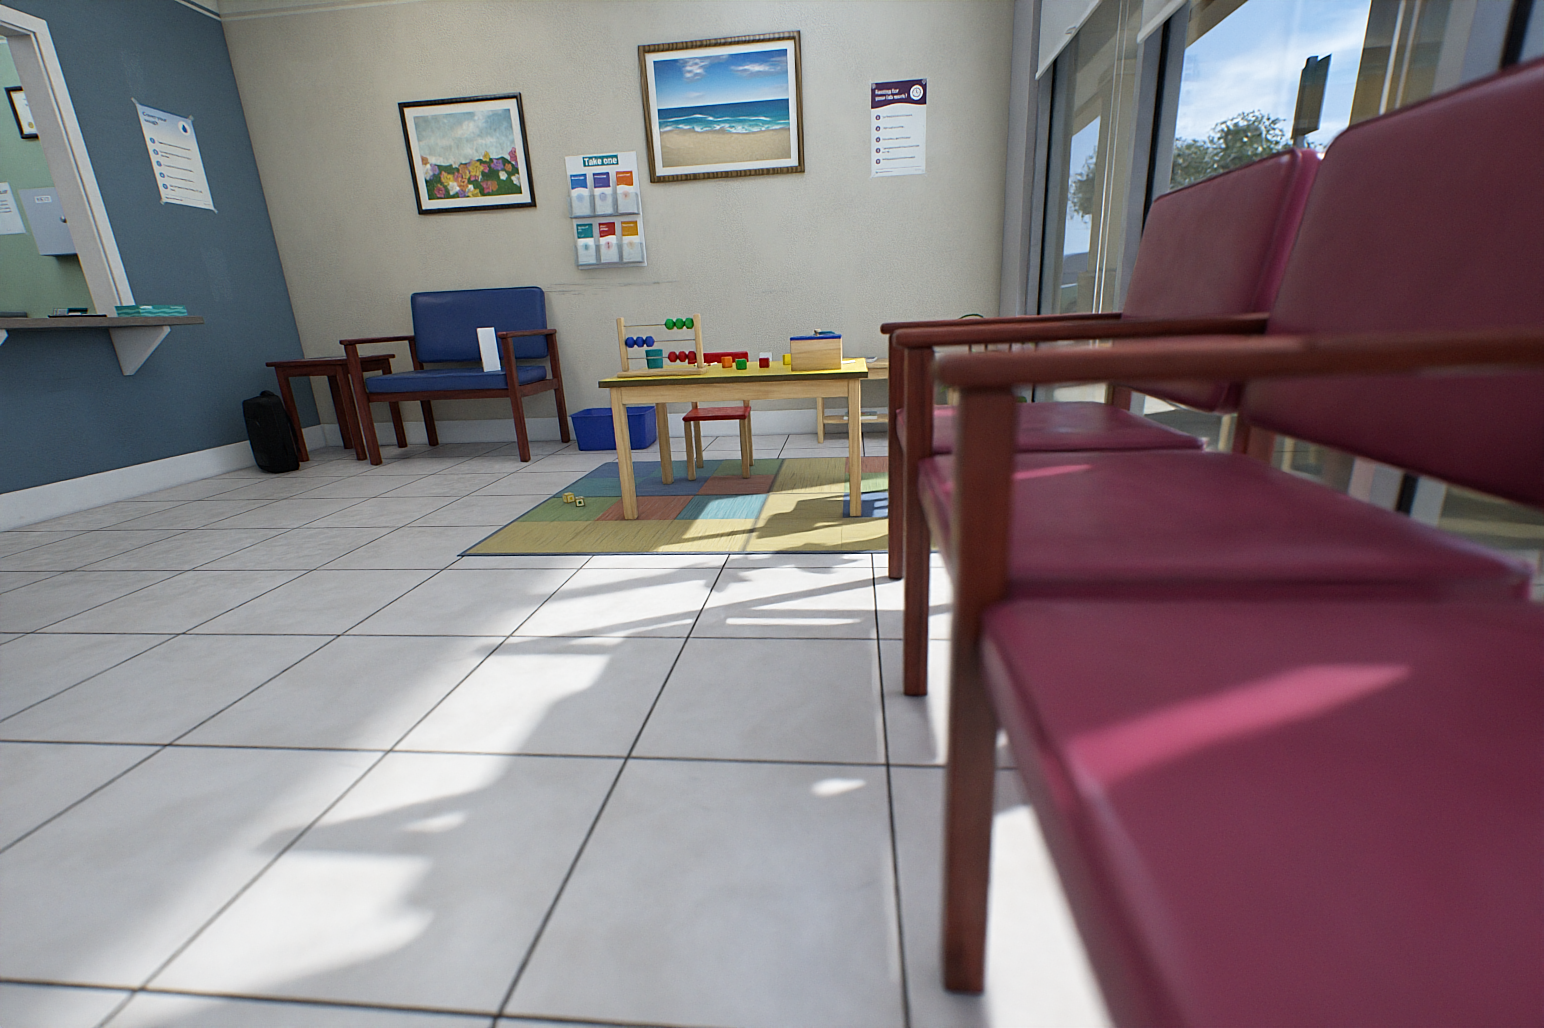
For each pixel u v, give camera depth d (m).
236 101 3.746
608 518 2.456
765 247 3.709
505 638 1.569
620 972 0.755
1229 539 0.652
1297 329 0.913
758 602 1.697
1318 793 0.325
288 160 3.842
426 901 0.861
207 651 1.577
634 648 1.492
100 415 3.050
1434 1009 0.225
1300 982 0.236
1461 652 0.439
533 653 1.491
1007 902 0.819
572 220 3.775
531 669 1.423
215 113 3.622
